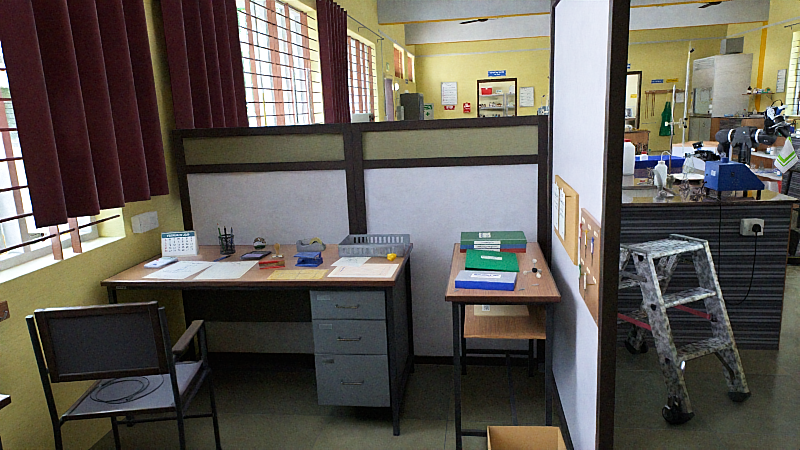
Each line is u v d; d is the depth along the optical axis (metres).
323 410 2.937
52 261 2.522
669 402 2.683
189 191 3.368
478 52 16.046
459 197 3.157
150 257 3.202
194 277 2.698
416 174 3.162
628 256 2.865
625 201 3.382
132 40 2.919
